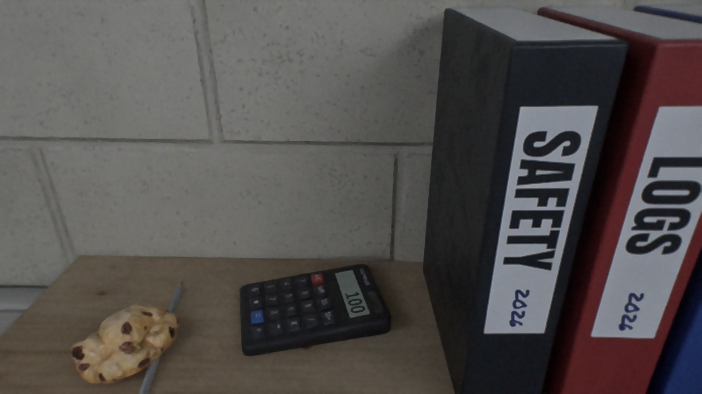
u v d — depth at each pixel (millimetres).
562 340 378
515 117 281
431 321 493
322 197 558
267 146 531
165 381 425
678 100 275
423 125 514
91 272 571
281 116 515
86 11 475
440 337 466
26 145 542
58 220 585
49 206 576
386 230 574
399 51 480
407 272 569
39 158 548
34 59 498
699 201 303
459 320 388
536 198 305
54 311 510
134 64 496
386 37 475
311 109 510
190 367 439
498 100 286
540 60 267
